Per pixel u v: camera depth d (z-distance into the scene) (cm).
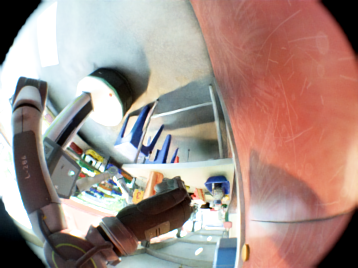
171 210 13.6
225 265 15.3
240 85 14.5
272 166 7.6
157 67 80.3
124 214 10.5
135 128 93.1
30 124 5.6
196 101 101.6
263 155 9.8
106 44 62.5
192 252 384.0
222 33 13.3
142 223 10.5
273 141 7.3
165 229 12.5
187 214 15.2
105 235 7.0
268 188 8.1
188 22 52.0
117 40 61.2
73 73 79.7
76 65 72.9
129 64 78.4
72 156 158.2
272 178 7.4
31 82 6.5
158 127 134.9
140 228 10.1
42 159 6.5
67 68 73.1
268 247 5.1
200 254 353.3
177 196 14.6
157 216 12.2
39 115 7.7
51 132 40.7
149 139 147.3
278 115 5.9
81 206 282.5
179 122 124.6
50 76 74.9
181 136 142.7
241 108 17.4
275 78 5.1
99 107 84.7
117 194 250.5
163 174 53.7
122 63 77.5
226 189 63.6
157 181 48.5
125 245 7.1
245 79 11.4
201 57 71.0
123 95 83.3
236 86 17.2
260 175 10.8
